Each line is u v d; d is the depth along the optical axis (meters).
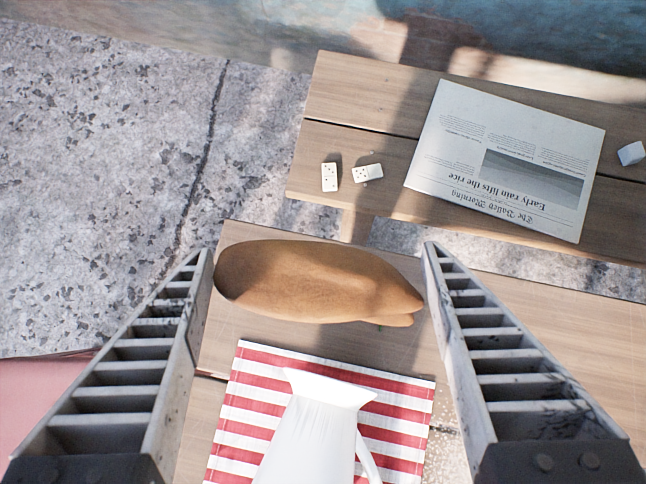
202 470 0.423
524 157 0.814
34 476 0.126
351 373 0.441
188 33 1.296
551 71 1.140
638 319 0.455
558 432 0.146
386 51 1.197
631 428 0.431
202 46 1.337
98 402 0.148
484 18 1.028
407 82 0.857
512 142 0.821
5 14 1.390
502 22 1.028
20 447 0.132
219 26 1.241
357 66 0.865
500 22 1.029
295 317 0.188
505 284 0.463
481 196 0.797
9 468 0.128
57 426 0.138
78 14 1.319
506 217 0.788
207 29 1.263
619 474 0.122
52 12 1.335
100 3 1.253
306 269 0.192
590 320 0.455
